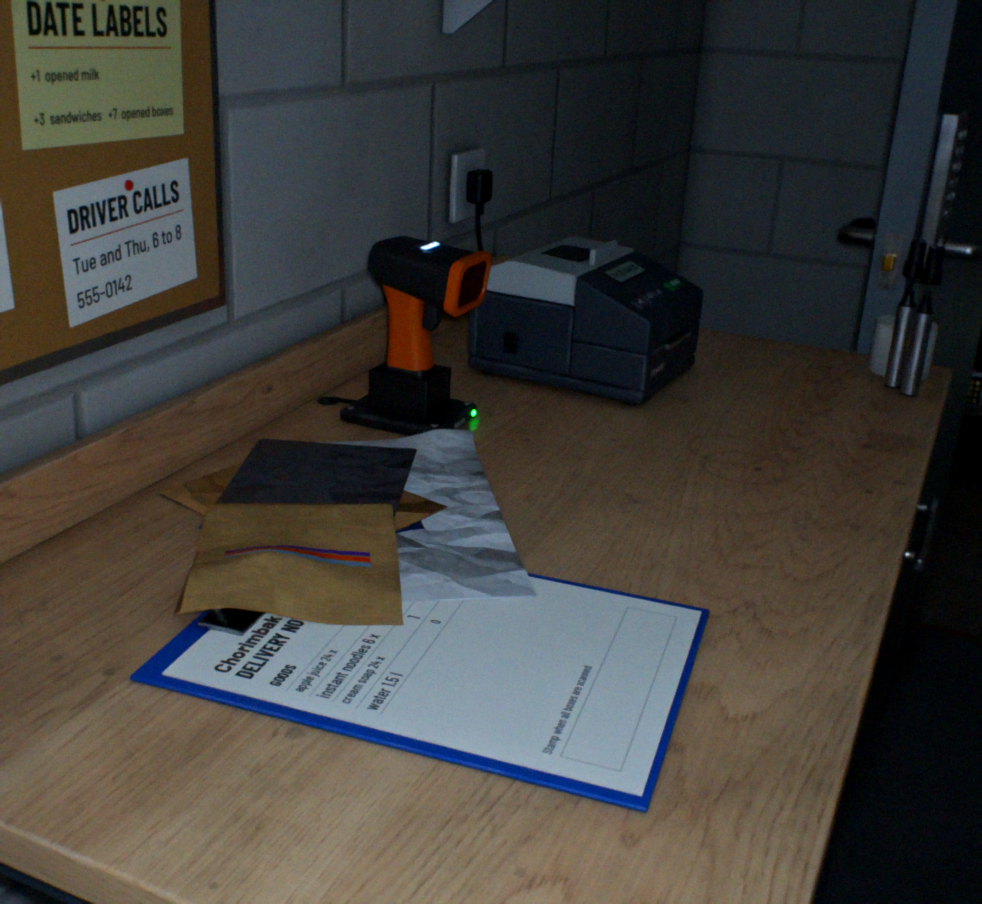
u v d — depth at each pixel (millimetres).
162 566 841
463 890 553
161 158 905
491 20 1437
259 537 871
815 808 620
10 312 796
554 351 1226
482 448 1081
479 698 694
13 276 792
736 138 2376
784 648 771
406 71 1268
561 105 1707
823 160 2316
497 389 1240
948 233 1646
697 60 2339
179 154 924
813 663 756
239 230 1047
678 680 721
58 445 889
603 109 1879
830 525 955
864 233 1500
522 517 944
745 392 1267
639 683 716
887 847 1916
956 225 1693
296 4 1060
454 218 1421
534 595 811
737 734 679
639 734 667
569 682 714
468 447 1068
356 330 1237
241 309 1073
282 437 1085
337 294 1226
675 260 2487
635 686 713
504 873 565
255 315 1096
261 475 991
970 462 3406
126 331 908
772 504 990
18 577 816
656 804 618
